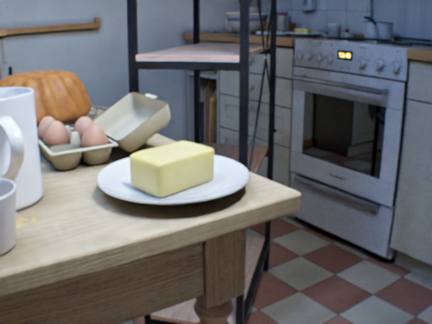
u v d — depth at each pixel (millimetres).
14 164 484
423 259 1678
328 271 1846
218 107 2658
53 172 673
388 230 1804
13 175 512
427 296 1623
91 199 572
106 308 527
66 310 496
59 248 444
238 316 1271
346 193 1945
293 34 2177
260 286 1750
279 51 2166
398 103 1663
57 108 892
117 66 2611
